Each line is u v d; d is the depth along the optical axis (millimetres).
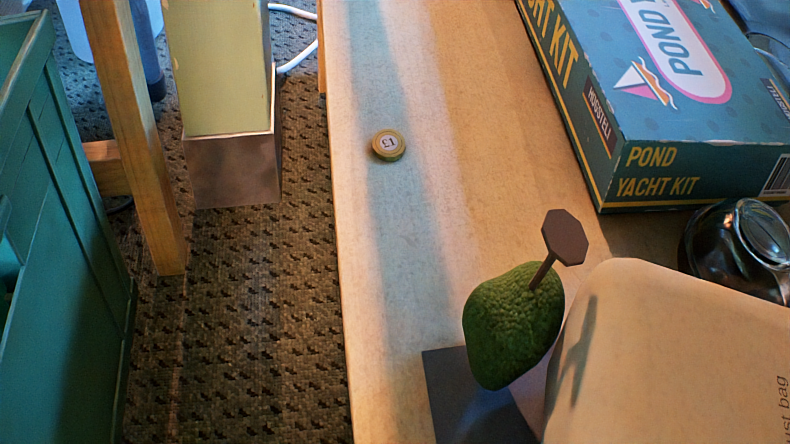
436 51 425
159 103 722
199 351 518
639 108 319
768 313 199
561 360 218
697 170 323
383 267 301
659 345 184
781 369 181
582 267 315
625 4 396
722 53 376
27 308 312
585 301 210
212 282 567
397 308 287
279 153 653
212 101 540
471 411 256
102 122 690
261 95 549
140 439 458
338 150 350
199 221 612
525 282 236
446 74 409
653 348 183
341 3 454
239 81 533
